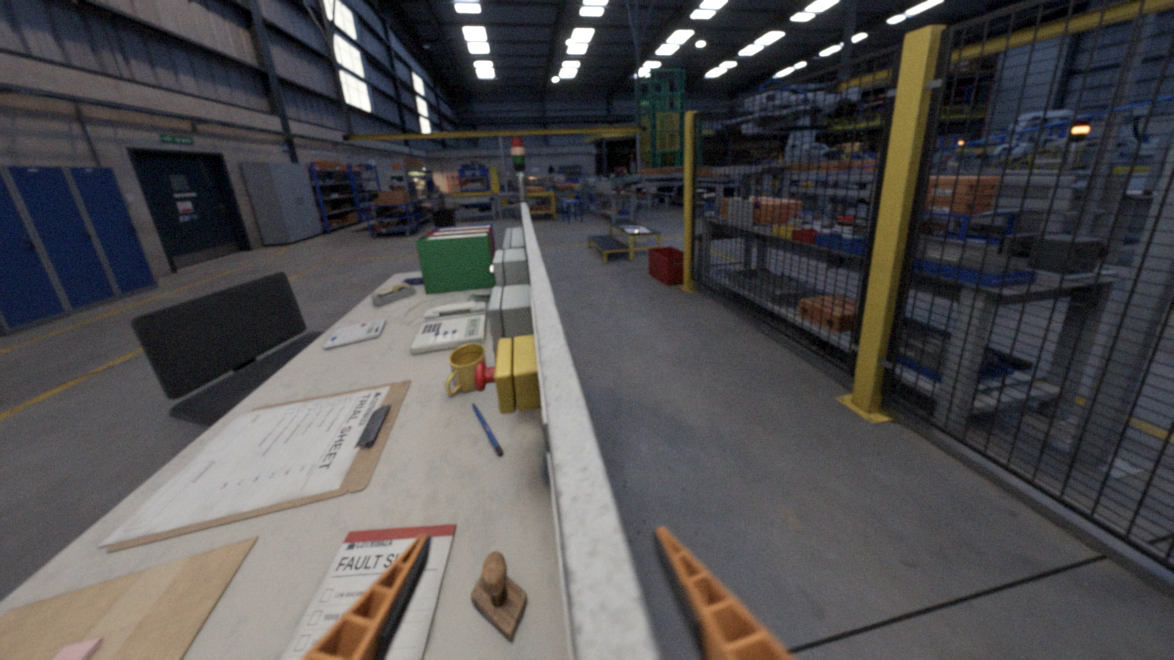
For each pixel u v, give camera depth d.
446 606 0.304
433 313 0.867
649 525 0.808
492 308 0.441
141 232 3.182
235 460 0.473
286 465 0.461
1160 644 0.578
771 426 1.091
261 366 1.083
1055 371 1.047
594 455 0.136
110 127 3.026
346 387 0.632
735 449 1.010
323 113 6.783
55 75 2.695
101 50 3.154
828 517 0.807
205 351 1.001
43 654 0.283
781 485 0.892
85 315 2.373
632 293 2.296
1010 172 2.344
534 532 0.362
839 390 1.244
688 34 15.631
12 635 0.296
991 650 0.580
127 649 0.283
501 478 0.428
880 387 1.098
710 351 1.543
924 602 0.646
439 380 0.640
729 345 1.586
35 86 2.574
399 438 0.502
